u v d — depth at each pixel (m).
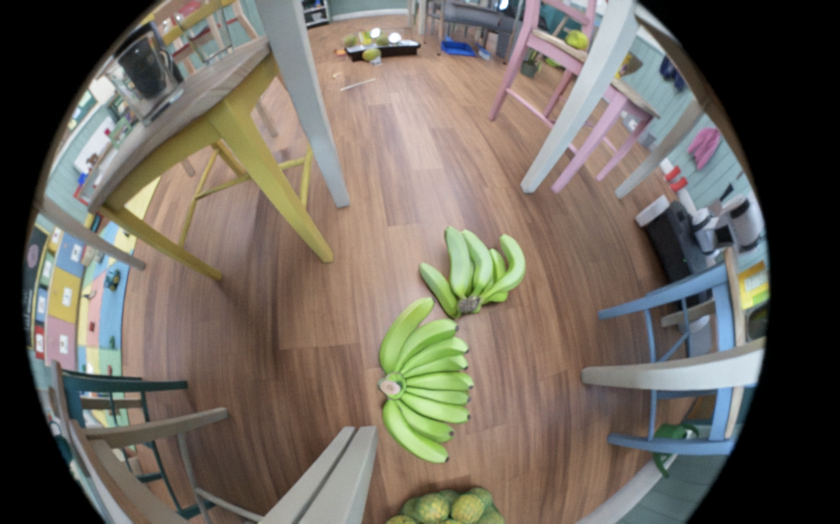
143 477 0.203
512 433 0.408
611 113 0.253
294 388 0.448
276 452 0.400
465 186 0.591
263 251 0.545
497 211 0.567
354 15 1.772
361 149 0.642
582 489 0.323
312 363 0.465
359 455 0.274
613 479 0.307
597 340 0.458
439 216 0.562
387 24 1.435
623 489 0.267
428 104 0.726
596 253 0.531
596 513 0.254
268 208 0.586
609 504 0.251
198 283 0.524
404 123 0.682
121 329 0.471
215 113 0.129
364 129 0.675
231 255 0.546
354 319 0.492
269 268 0.530
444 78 0.820
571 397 0.421
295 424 0.423
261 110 0.569
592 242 0.542
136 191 0.159
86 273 0.581
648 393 0.385
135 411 0.379
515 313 0.488
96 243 0.268
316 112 0.287
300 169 0.626
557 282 0.507
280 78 0.727
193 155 0.732
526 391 0.435
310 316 0.494
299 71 0.204
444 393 0.409
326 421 0.428
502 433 0.410
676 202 0.434
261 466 0.384
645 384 0.218
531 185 0.545
